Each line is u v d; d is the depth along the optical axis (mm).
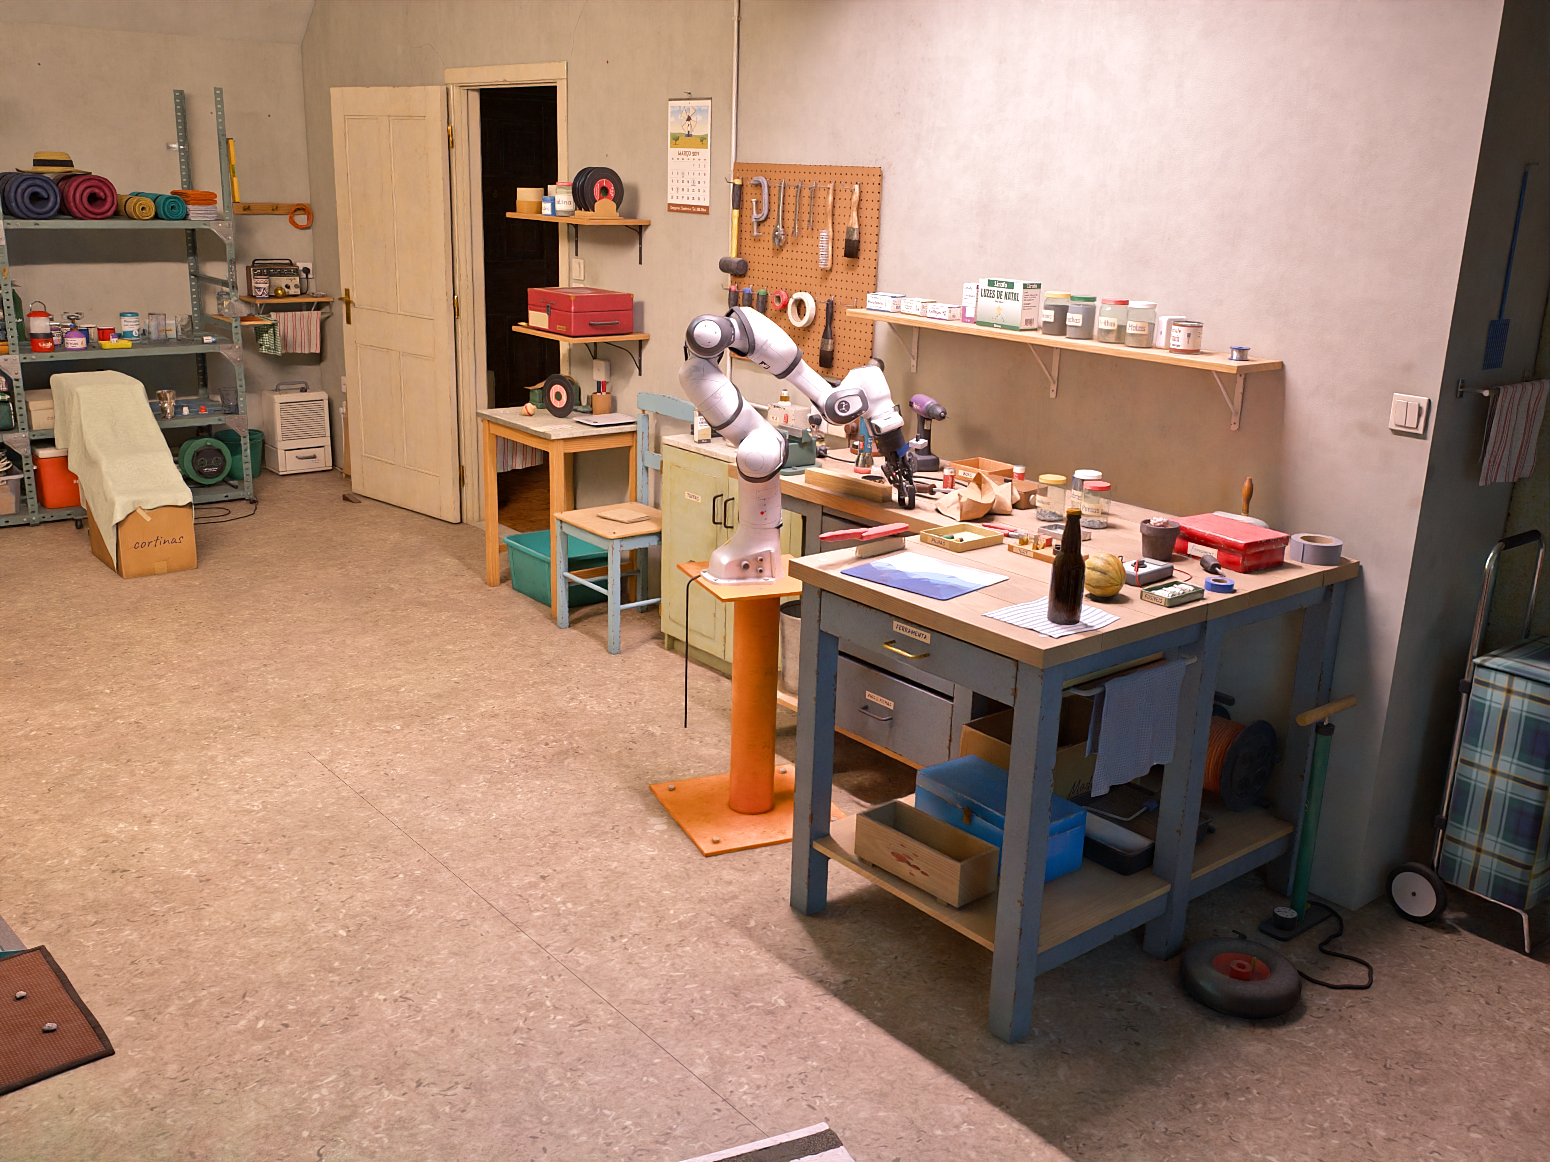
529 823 3835
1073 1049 2925
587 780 4113
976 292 4005
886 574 3091
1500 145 3060
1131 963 3253
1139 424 3789
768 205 4789
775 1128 2653
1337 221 3274
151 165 7252
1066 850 3212
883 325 4484
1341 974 3238
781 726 4559
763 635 3758
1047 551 3270
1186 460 3693
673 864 3638
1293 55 3293
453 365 6699
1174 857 3195
